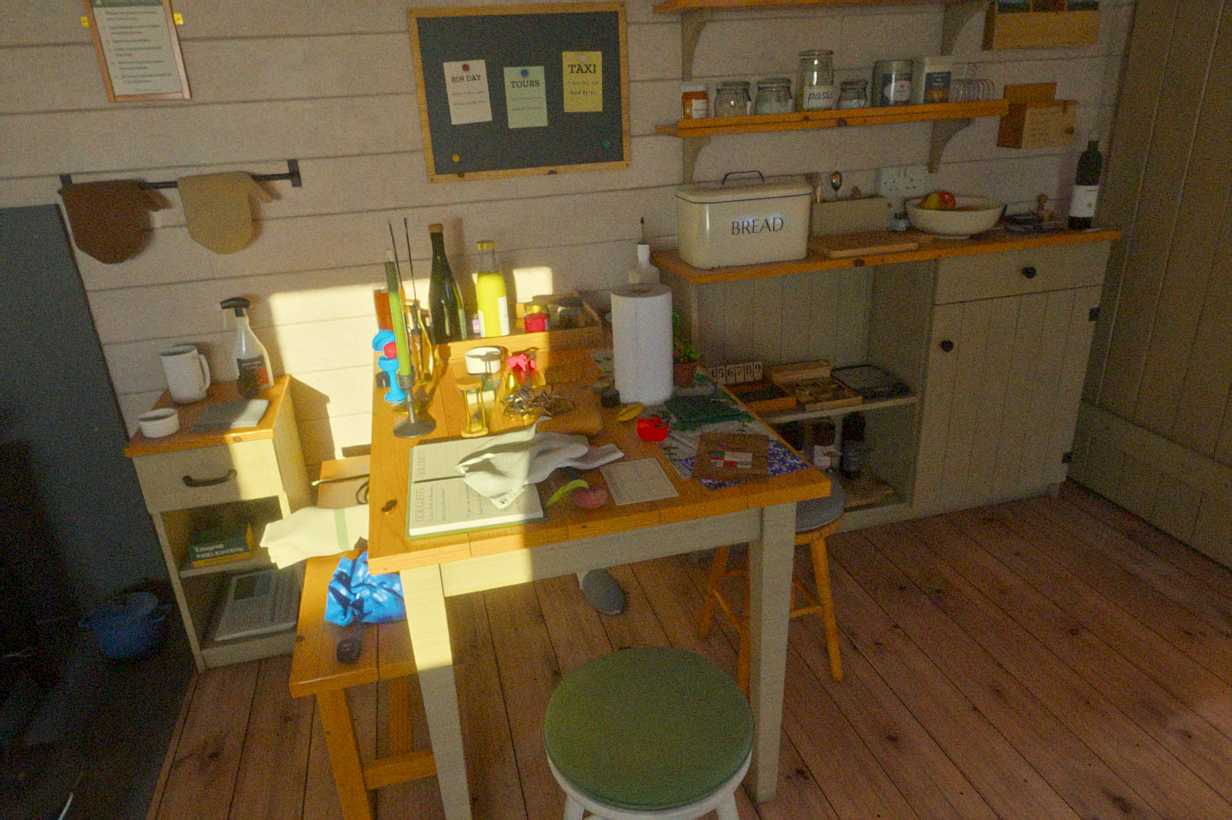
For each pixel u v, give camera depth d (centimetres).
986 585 232.3
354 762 158.0
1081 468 280.7
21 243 197.1
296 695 141.6
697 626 221.2
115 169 198.9
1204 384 232.2
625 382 169.1
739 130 213.4
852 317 264.2
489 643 218.5
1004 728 183.0
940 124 244.3
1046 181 265.1
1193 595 223.8
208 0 191.2
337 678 142.4
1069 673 198.1
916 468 253.8
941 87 228.8
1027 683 195.7
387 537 125.8
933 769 173.4
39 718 199.0
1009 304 239.5
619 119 223.5
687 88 211.6
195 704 202.0
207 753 186.9
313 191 211.7
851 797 167.8
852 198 244.2
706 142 215.4
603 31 214.3
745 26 223.7
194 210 198.1
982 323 239.6
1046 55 249.1
